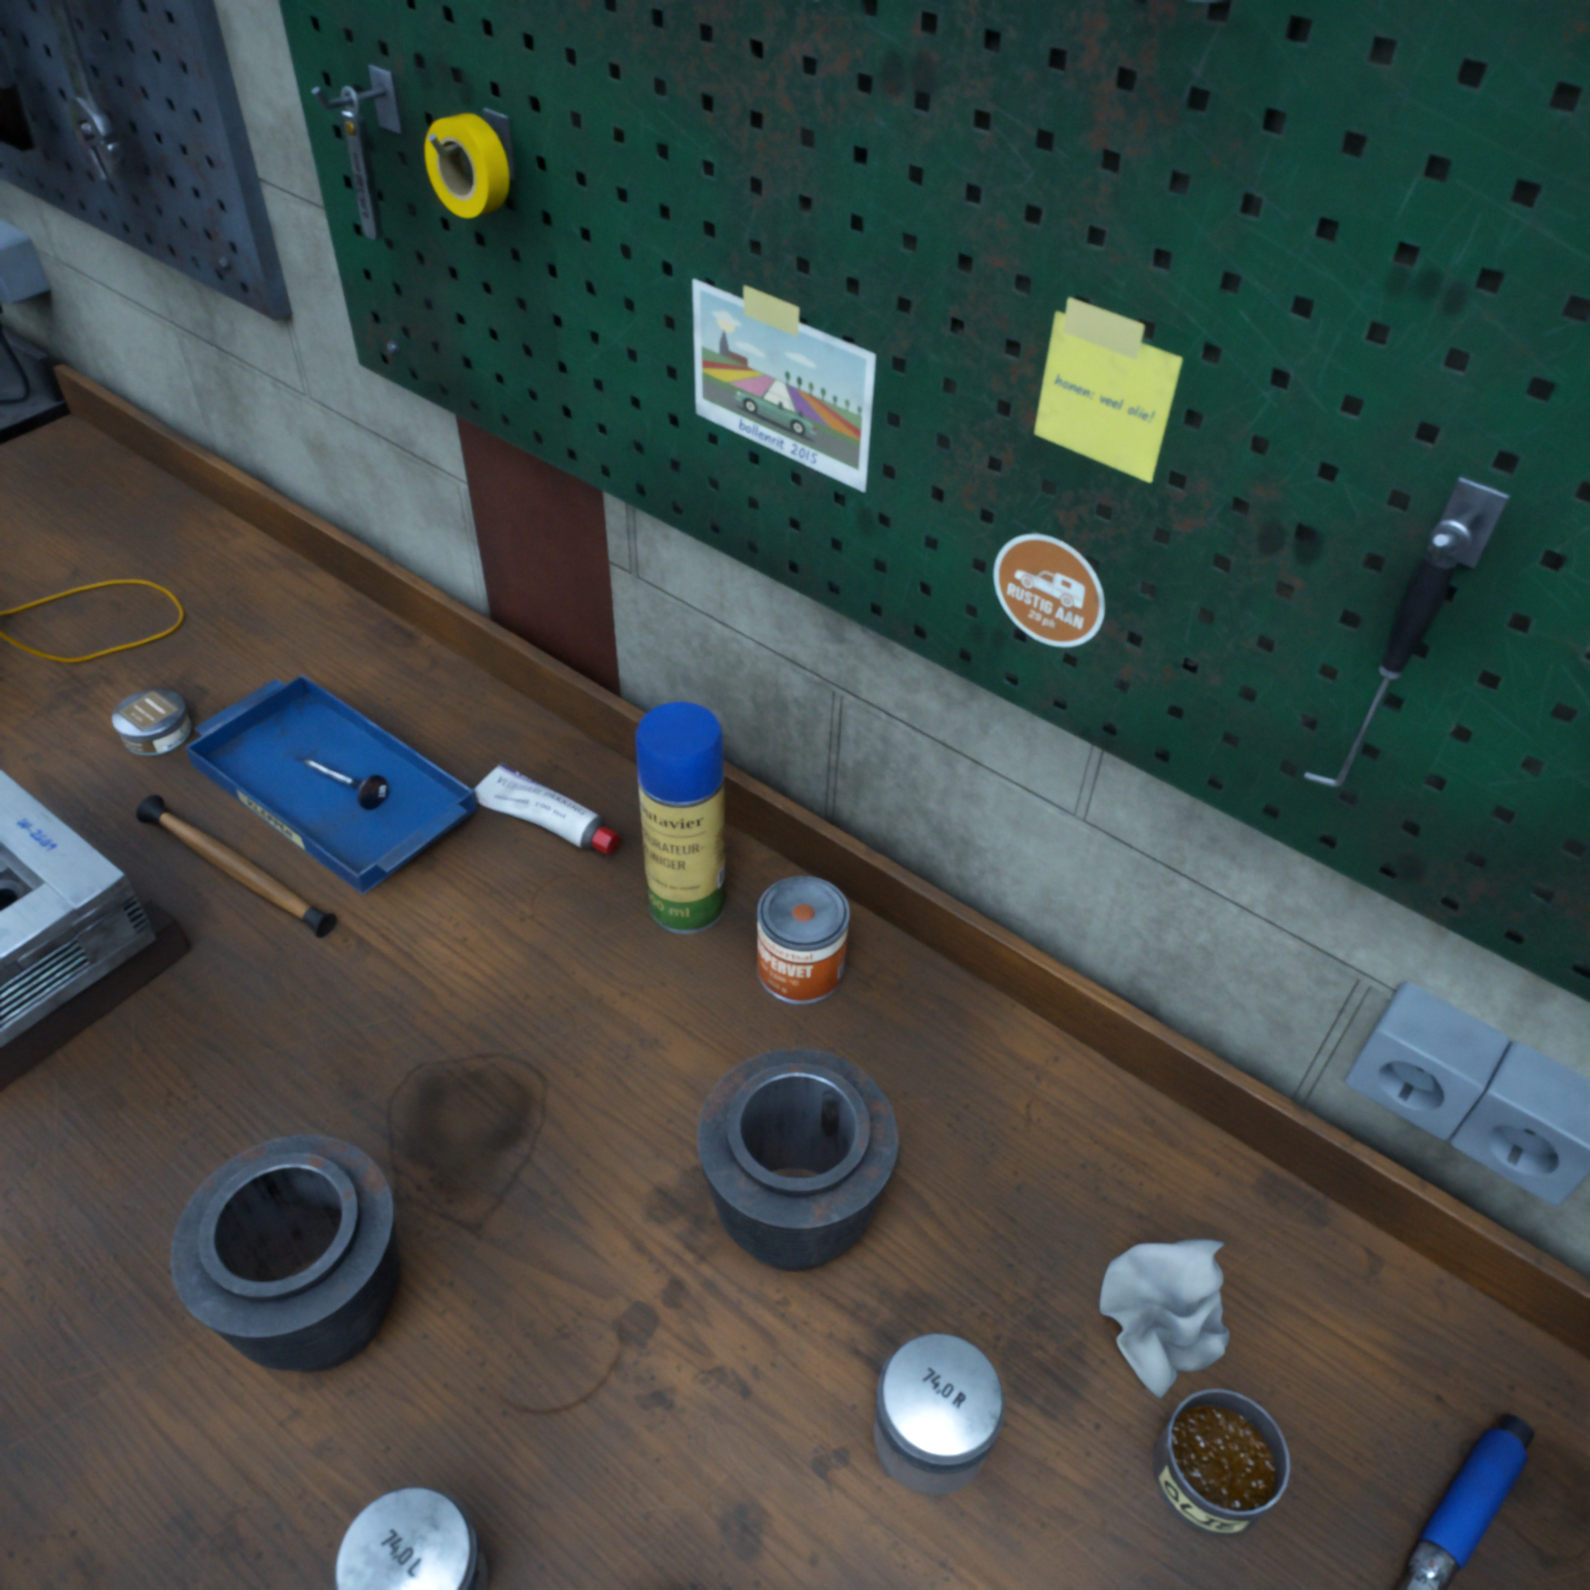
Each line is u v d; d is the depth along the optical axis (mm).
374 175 1011
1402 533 693
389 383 1249
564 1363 893
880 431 877
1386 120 592
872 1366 898
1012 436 813
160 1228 949
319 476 1436
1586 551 641
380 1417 867
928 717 1037
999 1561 820
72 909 989
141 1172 977
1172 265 690
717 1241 954
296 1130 1003
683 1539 824
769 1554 820
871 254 803
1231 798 865
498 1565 811
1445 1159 955
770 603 1080
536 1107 1022
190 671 1341
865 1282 936
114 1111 1010
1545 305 593
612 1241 952
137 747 1253
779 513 983
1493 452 642
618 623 1234
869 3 736
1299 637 766
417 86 969
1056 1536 831
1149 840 962
